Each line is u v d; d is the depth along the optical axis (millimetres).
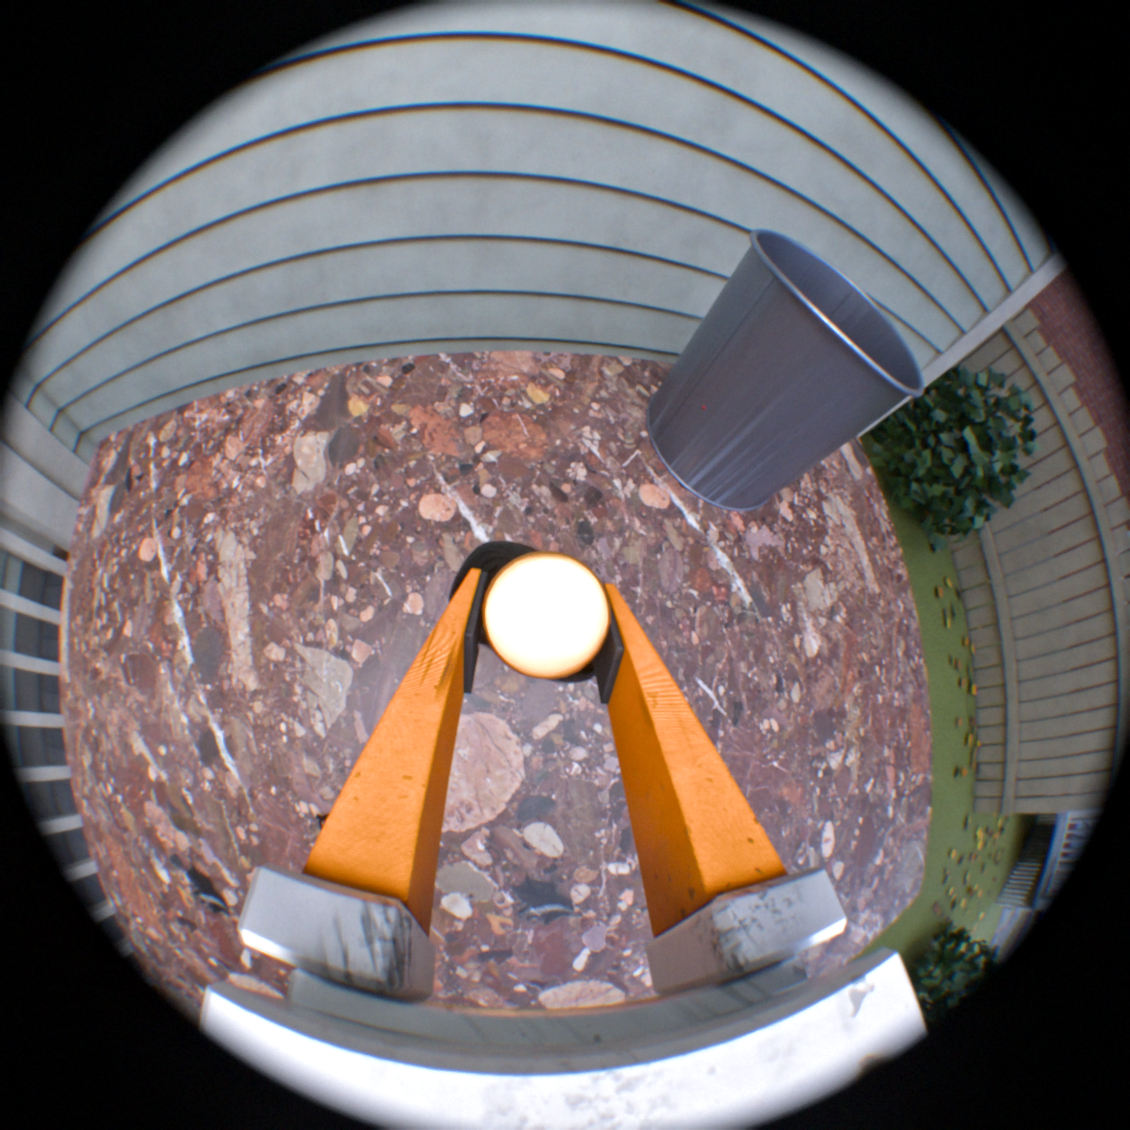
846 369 263
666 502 518
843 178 308
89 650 256
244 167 192
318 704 354
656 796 59
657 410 519
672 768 57
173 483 364
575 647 93
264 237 334
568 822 377
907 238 380
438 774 57
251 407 424
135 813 219
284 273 425
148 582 321
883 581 595
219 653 335
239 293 413
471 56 155
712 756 60
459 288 581
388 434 459
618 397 556
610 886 360
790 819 427
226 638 342
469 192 395
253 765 311
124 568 310
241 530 380
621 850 377
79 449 423
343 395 461
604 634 95
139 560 323
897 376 325
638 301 666
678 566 494
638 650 88
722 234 500
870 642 545
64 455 358
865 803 458
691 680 455
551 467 494
